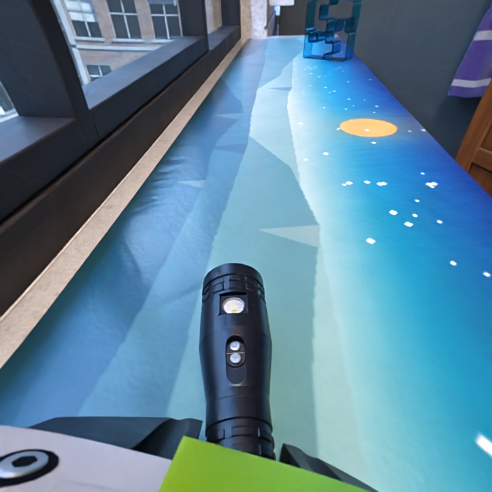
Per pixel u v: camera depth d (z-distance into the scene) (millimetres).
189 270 201
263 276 196
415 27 1293
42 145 208
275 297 182
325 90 534
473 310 174
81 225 246
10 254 184
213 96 519
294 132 388
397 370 147
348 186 282
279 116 436
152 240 226
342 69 656
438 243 218
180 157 337
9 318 177
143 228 238
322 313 173
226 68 689
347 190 276
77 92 241
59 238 222
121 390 142
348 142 359
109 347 159
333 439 126
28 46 218
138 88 340
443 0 1253
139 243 224
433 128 1496
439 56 1340
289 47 890
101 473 53
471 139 947
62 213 224
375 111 442
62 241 225
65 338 164
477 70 1257
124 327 168
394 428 129
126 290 189
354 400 137
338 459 121
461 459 122
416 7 1263
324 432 128
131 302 182
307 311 174
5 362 155
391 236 225
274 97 509
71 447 59
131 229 237
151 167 322
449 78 1381
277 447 124
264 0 1018
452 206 253
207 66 625
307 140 367
